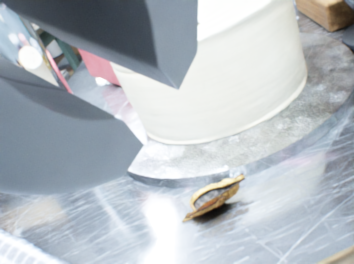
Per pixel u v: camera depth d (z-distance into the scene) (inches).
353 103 13.00
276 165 11.89
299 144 11.81
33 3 4.30
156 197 12.95
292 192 10.66
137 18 3.18
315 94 13.50
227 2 14.08
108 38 3.81
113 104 22.02
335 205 9.68
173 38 3.66
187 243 10.61
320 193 10.22
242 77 12.33
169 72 3.98
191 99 12.70
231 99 12.65
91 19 3.72
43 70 15.34
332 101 12.73
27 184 2.64
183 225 11.28
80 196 14.94
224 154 12.63
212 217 11.08
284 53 12.94
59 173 2.95
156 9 3.07
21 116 2.30
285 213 10.12
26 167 2.55
